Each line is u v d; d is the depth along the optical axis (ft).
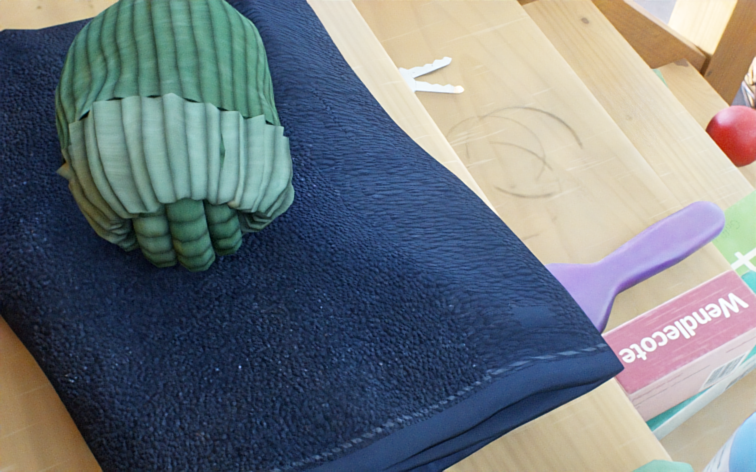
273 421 0.940
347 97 1.271
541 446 1.136
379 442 0.943
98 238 1.053
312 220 1.082
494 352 1.029
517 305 1.077
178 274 1.043
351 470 0.928
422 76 2.328
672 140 3.099
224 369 0.983
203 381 0.976
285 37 1.279
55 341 0.994
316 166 1.153
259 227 1.013
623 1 3.681
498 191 2.145
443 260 1.091
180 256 0.951
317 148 1.170
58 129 1.015
